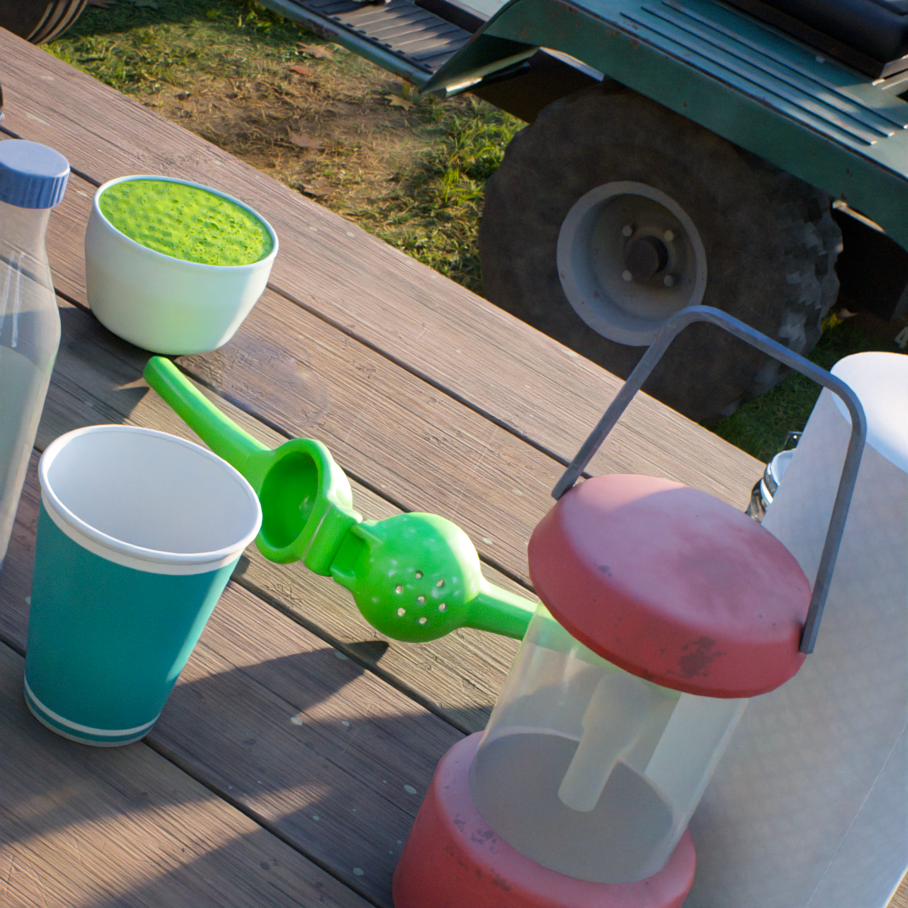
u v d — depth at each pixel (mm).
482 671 1049
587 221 3140
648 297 3179
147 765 920
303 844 909
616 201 3139
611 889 835
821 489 851
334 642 1034
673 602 767
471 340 1332
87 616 873
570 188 3098
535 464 1230
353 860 910
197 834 894
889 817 894
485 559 1134
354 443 1189
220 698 972
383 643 1043
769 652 775
